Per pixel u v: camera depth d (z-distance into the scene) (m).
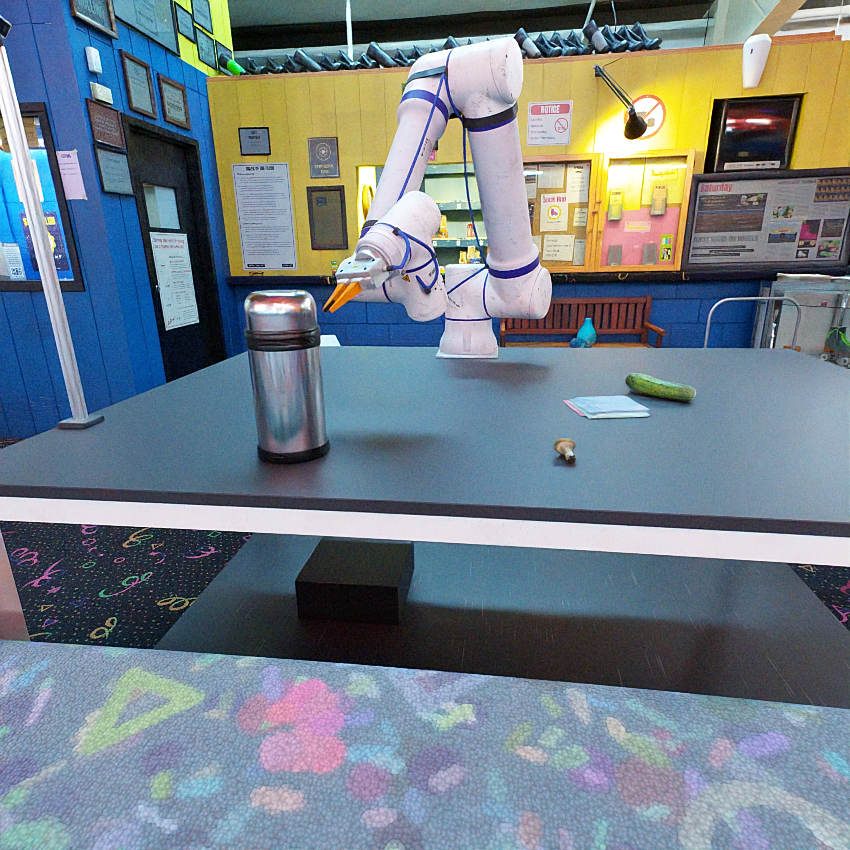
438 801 0.367
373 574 1.572
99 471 0.917
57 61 3.142
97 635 1.900
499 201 1.499
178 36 4.128
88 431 1.123
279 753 0.404
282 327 0.867
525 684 0.463
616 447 0.985
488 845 0.341
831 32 4.053
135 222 3.667
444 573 1.795
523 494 0.804
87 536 2.560
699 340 4.677
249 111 4.532
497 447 0.995
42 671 0.489
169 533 2.570
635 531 0.765
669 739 0.411
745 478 0.848
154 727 0.429
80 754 0.408
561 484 0.836
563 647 1.459
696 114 4.145
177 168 4.273
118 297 3.505
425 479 0.862
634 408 1.172
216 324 4.778
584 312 4.662
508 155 1.424
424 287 1.169
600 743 0.408
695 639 1.485
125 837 0.351
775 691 1.315
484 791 0.373
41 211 1.049
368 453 0.976
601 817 0.356
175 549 2.431
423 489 0.826
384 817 0.358
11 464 0.955
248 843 0.345
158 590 2.140
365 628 1.543
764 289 4.328
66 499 0.877
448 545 1.964
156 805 0.370
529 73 4.200
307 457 0.938
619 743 0.408
